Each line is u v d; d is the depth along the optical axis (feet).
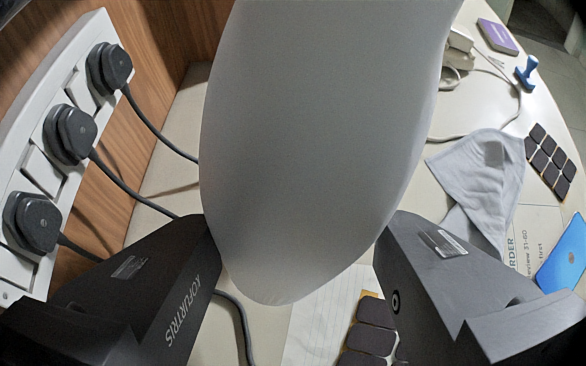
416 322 0.222
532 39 5.716
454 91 1.313
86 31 0.644
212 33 1.412
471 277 0.216
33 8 0.495
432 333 0.187
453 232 0.930
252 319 0.886
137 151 1.160
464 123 1.204
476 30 1.625
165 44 1.290
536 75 1.371
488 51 1.493
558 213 0.909
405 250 0.275
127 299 0.209
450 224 0.941
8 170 0.445
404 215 0.356
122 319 0.185
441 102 1.279
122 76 0.749
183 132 1.315
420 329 0.211
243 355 0.825
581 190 0.937
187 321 0.255
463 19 1.701
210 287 0.342
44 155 0.571
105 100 0.790
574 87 4.672
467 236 0.931
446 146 1.149
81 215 0.823
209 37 1.435
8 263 0.422
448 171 1.084
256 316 0.890
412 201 1.041
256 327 0.871
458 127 1.195
